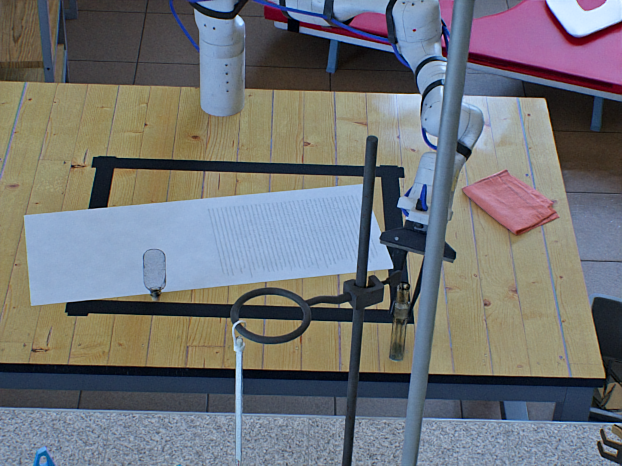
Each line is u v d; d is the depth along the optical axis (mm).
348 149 2954
